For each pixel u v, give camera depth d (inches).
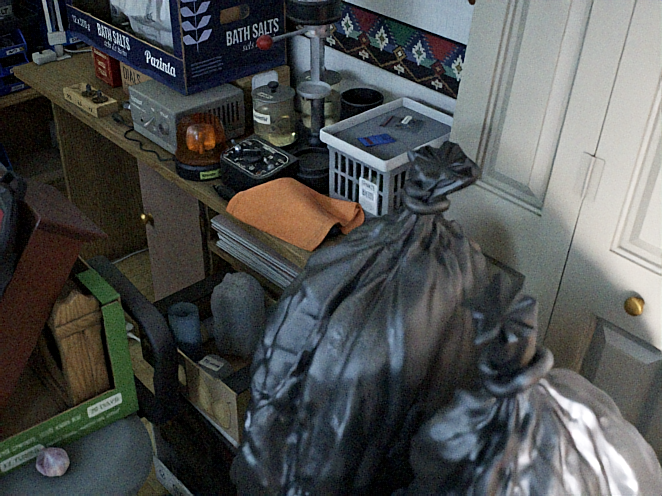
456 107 65.11
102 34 88.68
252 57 84.29
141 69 85.26
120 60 87.83
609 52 54.86
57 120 102.53
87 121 88.89
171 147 80.74
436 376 55.80
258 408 55.79
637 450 43.29
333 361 52.41
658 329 56.93
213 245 83.29
